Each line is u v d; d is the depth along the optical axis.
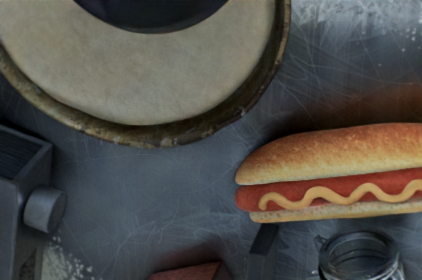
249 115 0.561
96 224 0.664
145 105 0.565
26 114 0.625
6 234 0.613
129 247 0.665
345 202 0.511
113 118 0.578
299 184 0.523
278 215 0.541
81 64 0.567
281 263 0.622
